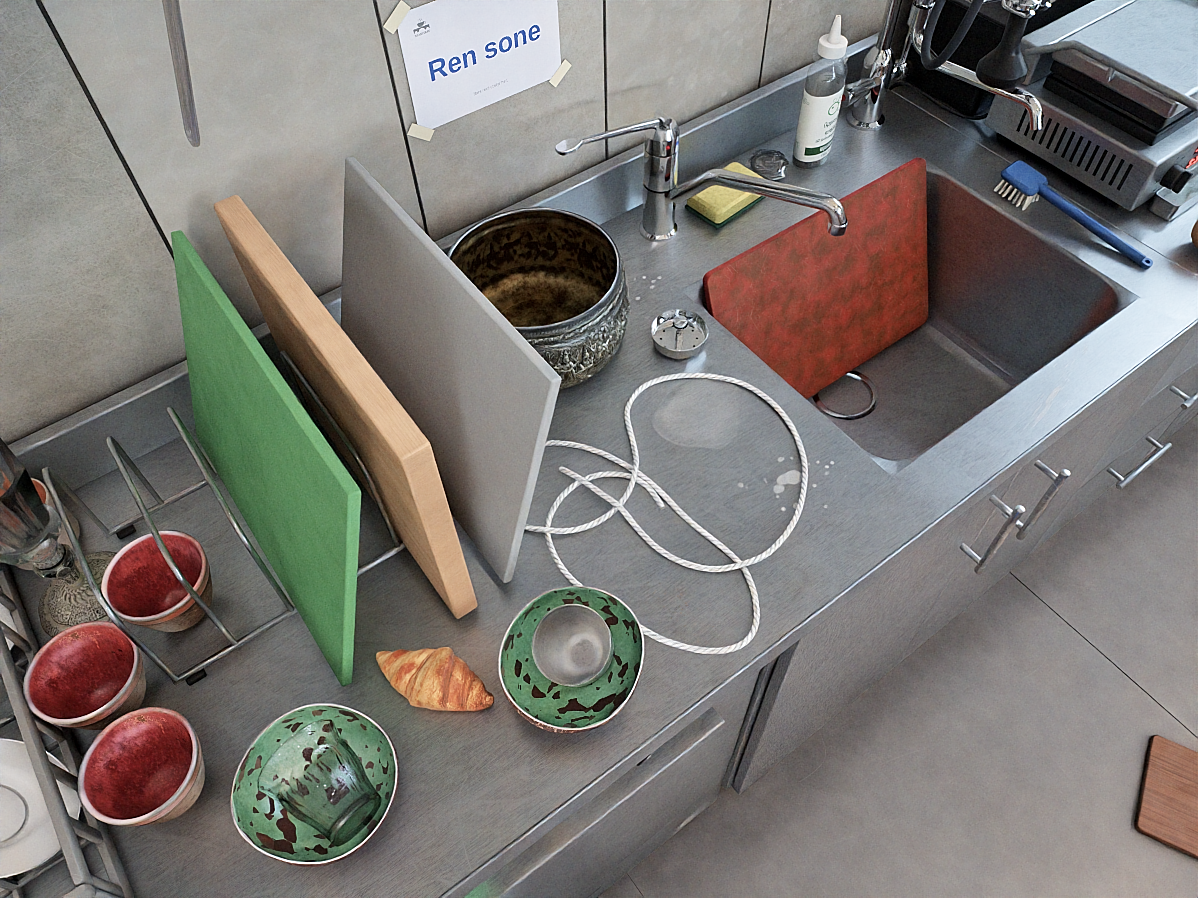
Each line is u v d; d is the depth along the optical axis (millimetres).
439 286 885
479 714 909
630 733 895
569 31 1119
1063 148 1354
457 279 854
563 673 921
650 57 1230
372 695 923
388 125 1050
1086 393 1141
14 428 1013
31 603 992
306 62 940
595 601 935
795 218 1350
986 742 1751
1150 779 1688
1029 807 1678
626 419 1121
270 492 897
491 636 959
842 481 1068
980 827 1659
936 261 1505
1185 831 1632
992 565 1614
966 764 1727
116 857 824
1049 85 1354
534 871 964
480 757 884
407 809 856
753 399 1145
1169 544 2003
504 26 1055
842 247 1370
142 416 1075
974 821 1665
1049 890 1594
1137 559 1982
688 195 1250
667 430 1118
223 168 961
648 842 1519
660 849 1647
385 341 1028
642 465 1087
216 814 856
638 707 911
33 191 858
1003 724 1771
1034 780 1707
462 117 1107
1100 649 1860
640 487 1069
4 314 920
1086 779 1706
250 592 995
